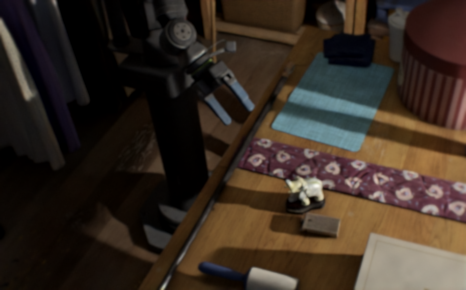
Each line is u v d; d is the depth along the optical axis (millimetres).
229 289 1170
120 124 2821
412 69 1447
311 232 1249
